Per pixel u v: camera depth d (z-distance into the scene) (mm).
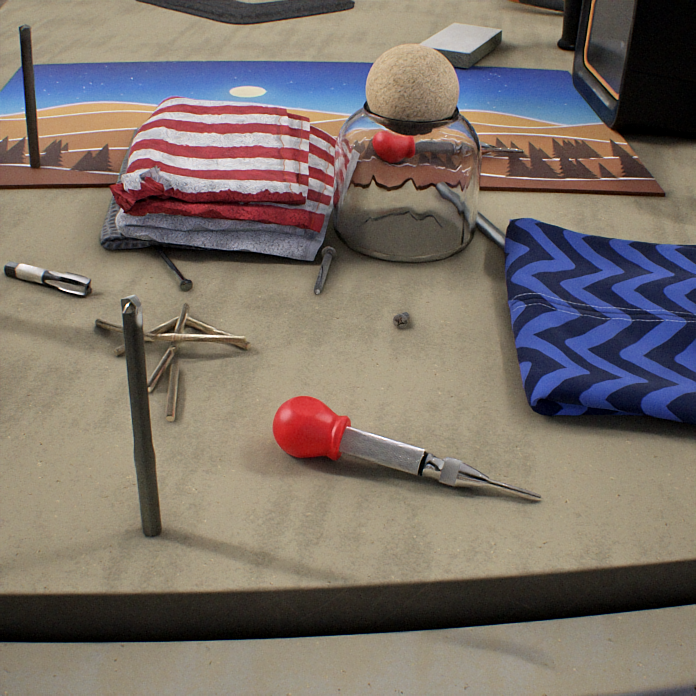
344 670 422
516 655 432
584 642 438
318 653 430
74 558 446
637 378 569
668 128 939
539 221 710
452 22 1295
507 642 438
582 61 1043
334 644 435
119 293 653
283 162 747
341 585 442
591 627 446
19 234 723
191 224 692
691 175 874
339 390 570
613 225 773
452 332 627
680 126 938
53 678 407
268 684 413
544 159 874
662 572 462
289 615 447
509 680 419
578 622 449
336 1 1340
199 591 434
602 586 461
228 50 1142
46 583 431
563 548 465
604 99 964
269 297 656
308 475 505
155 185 681
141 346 411
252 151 759
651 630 444
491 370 593
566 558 459
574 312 626
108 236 699
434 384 578
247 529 470
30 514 469
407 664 426
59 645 424
